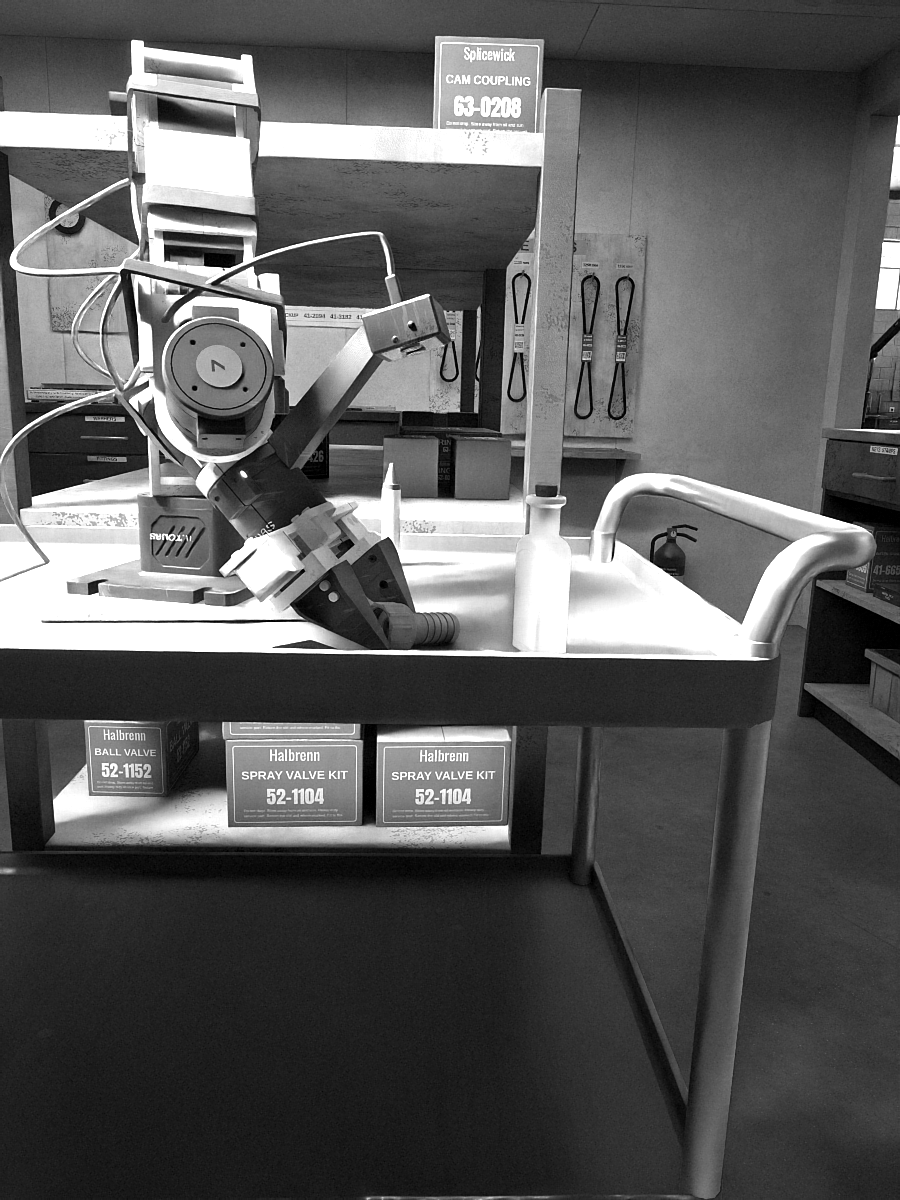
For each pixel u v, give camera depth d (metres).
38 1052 0.712
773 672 0.500
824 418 4.159
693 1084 0.563
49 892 0.939
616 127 3.878
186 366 0.473
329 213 1.155
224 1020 0.755
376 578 0.590
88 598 0.634
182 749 1.233
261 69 3.779
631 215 3.956
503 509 1.074
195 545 0.673
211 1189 0.594
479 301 2.128
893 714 2.698
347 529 0.587
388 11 3.395
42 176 0.996
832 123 3.906
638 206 3.949
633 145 3.896
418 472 1.165
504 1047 0.732
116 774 1.160
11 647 0.477
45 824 1.038
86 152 0.890
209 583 0.650
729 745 0.513
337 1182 0.602
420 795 1.098
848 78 3.870
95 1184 0.595
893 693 2.696
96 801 1.151
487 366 1.632
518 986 0.809
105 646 0.482
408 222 1.199
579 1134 0.647
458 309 2.329
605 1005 0.787
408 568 0.850
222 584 0.648
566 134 0.894
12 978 0.800
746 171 3.935
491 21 3.458
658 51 3.704
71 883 0.957
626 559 0.857
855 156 3.907
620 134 3.884
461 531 0.977
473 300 2.110
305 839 1.068
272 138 0.887
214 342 0.480
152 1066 0.701
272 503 0.539
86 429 3.560
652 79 3.842
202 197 0.577
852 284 3.927
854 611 3.001
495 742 1.092
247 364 0.483
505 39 0.922
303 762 1.081
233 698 0.487
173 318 0.523
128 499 1.069
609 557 0.908
